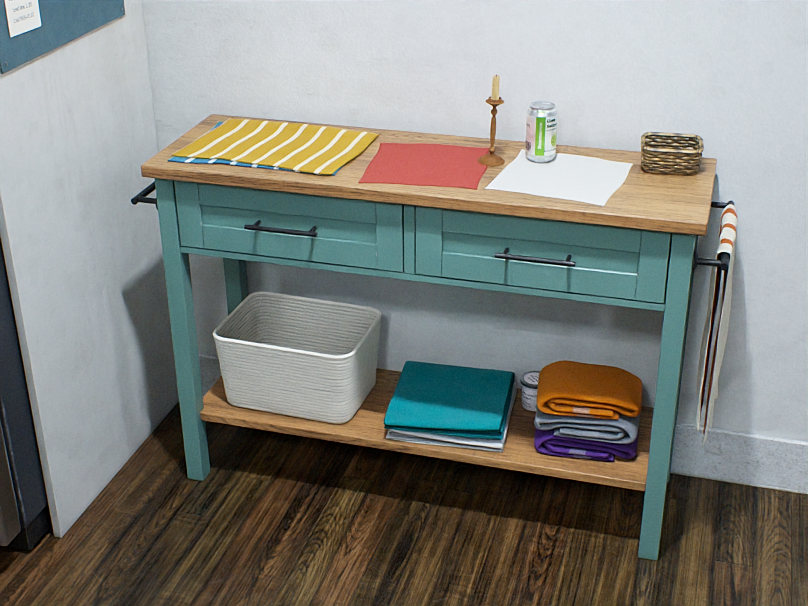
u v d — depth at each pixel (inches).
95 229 106.73
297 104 110.32
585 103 102.45
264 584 101.73
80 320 106.13
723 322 94.82
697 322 108.66
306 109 110.29
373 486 114.25
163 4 109.66
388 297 116.90
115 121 107.83
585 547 105.81
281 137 105.60
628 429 102.62
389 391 115.53
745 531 107.65
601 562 103.96
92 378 109.51
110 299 110.98
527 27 100.93
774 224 102.48
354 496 112.85
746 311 106.81
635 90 100.70
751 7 95.04
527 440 107.72
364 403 113.60
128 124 110.23
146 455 119.25
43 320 100.21
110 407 113.56
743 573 102.51
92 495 112.24
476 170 98.20
